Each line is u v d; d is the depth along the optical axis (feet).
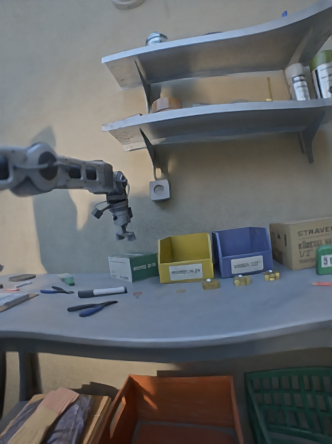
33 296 1.833
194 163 2.974
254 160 2.862
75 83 3.300
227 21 2.958
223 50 2.427
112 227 3.107
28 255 3.319
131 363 3.018
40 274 3.154
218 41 2.269
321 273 1.526
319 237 1.811
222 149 2.926
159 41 2.508
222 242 2.810
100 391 3.080
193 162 2.976
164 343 0.999
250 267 2.024
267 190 2.827
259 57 2.566
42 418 2.229
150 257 2.521
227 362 2.816
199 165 2.964
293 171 2.778
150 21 3.147
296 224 1.862
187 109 2.182
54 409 2.309
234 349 1.024
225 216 2.899
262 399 2.225
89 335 1.075
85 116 3.236
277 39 2.287
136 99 3.122
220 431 2.238
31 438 2.082
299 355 2.667
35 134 3.376
